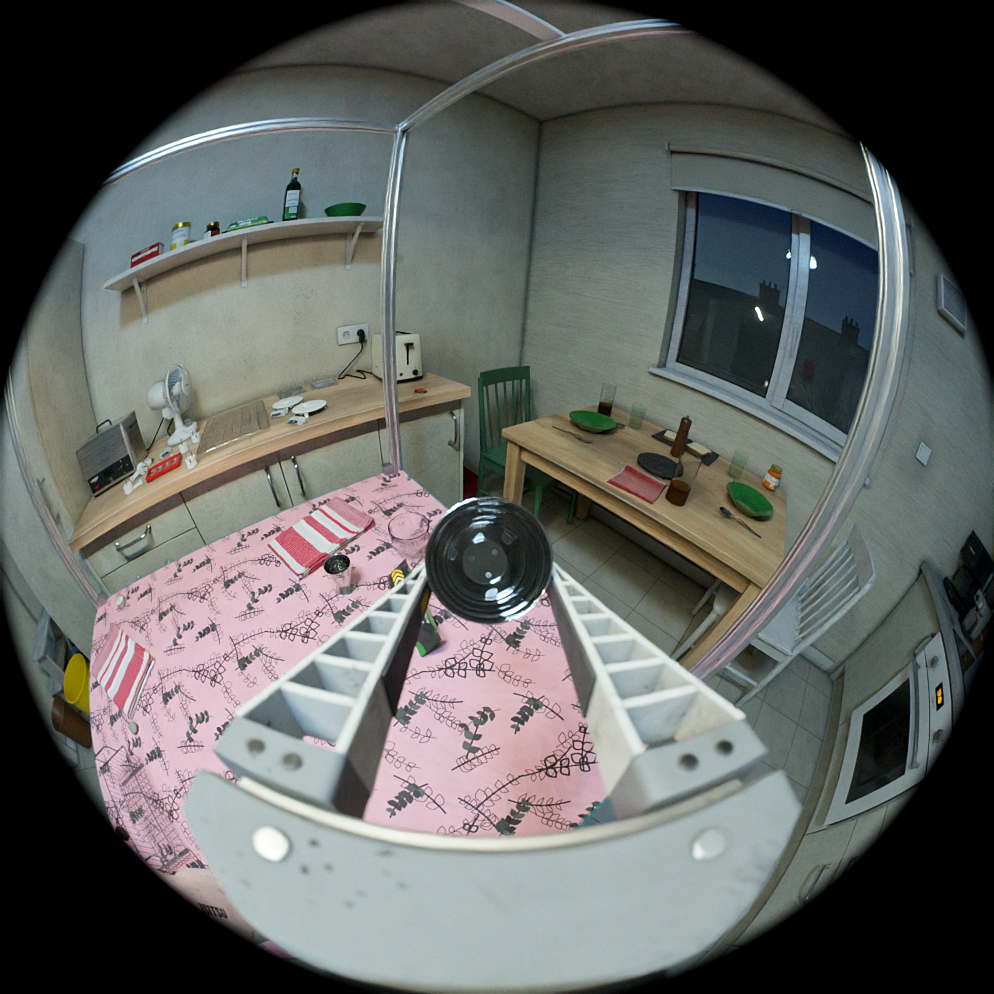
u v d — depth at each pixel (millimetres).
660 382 1399
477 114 759
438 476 1289
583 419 1354
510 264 1567
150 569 536
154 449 672
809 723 714
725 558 704
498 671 450
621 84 387
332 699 55
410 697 398
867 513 703
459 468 1353
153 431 717
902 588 516
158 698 233
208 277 614
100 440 370
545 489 1539
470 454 2163
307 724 57
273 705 51
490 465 1692
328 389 1097
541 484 1469
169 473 549
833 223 316
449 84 520
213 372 848
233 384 944
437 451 1223
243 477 725
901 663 325
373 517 732
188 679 298
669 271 1091
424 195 1008
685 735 58
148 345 545
